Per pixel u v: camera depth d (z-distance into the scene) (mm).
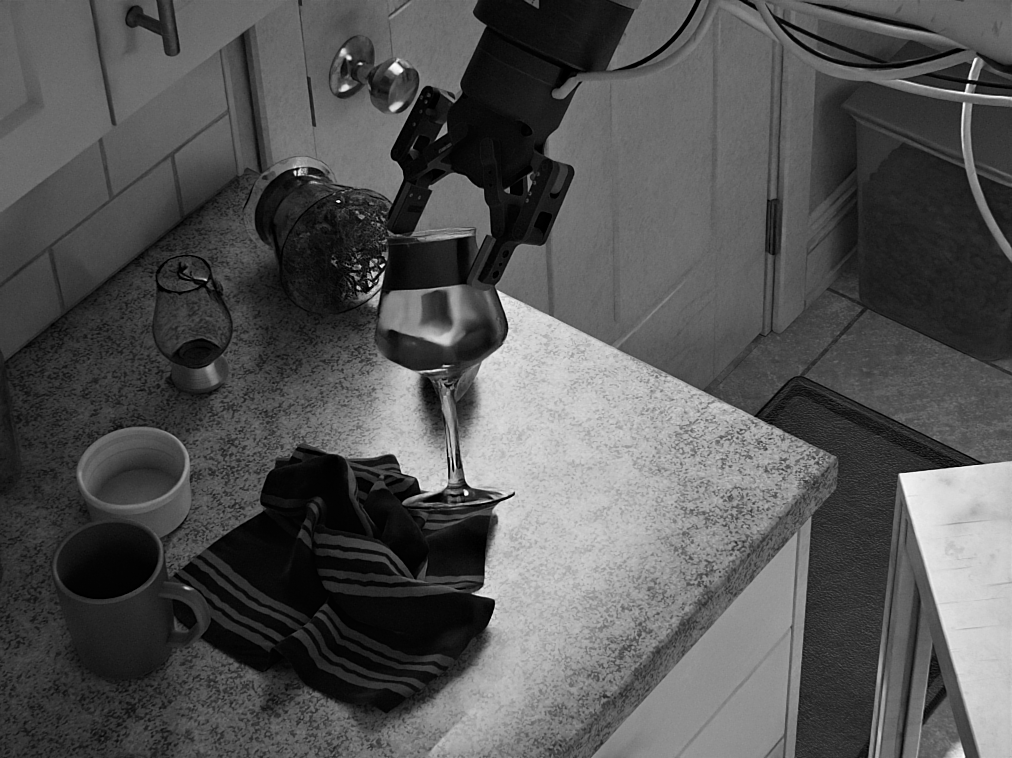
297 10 2221
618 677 1831
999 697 2032
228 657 1860
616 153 2869
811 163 3307
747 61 3036
